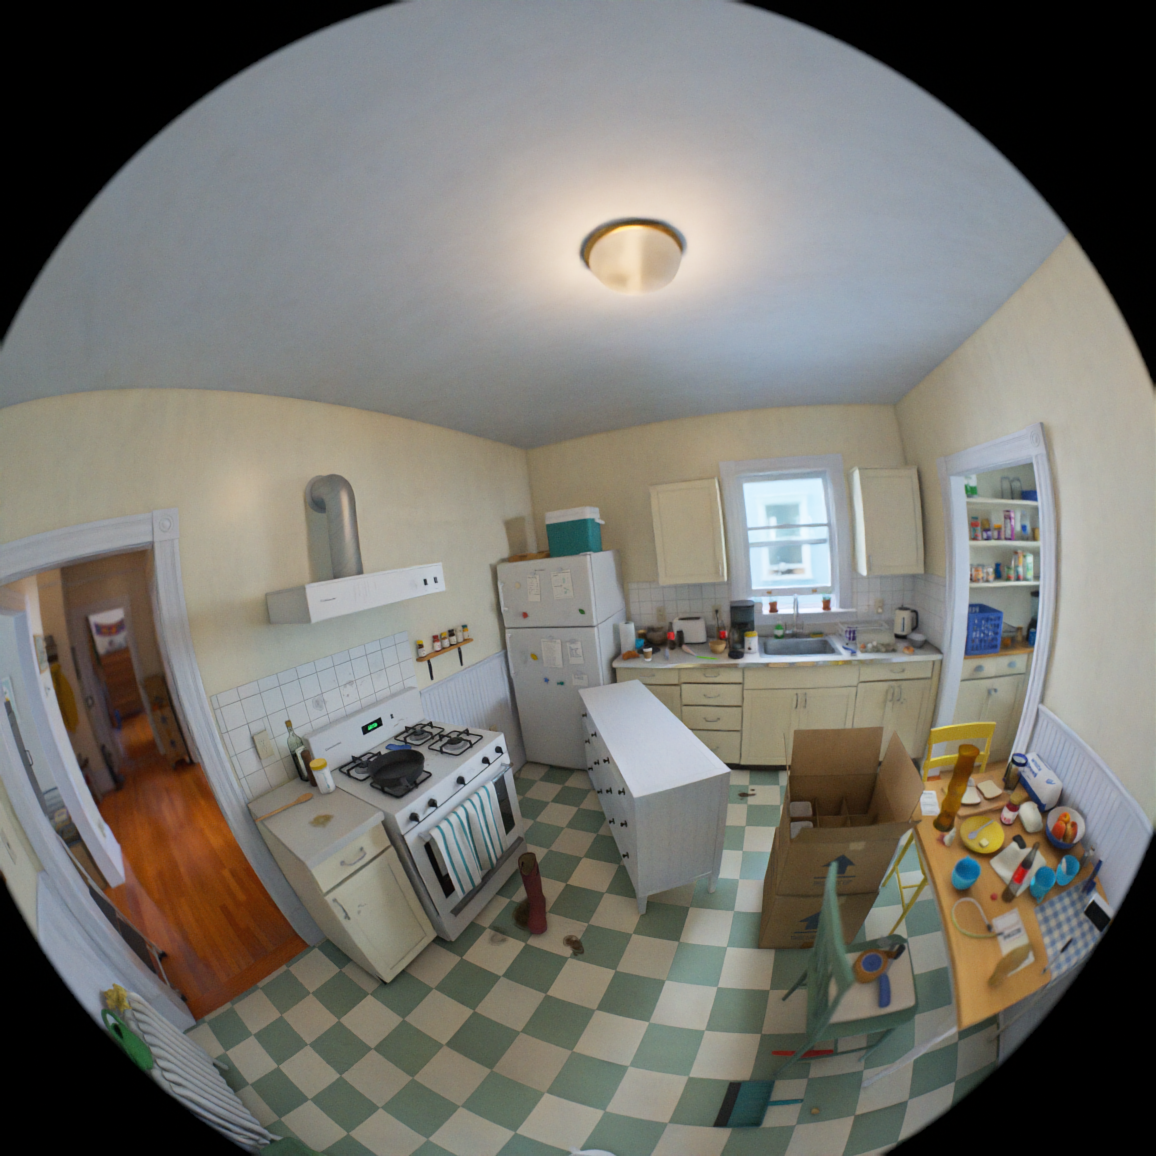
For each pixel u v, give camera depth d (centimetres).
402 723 198.5
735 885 158.2
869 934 95.9
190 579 105.3
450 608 254.7
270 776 131.1
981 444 105.3
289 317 84.6
